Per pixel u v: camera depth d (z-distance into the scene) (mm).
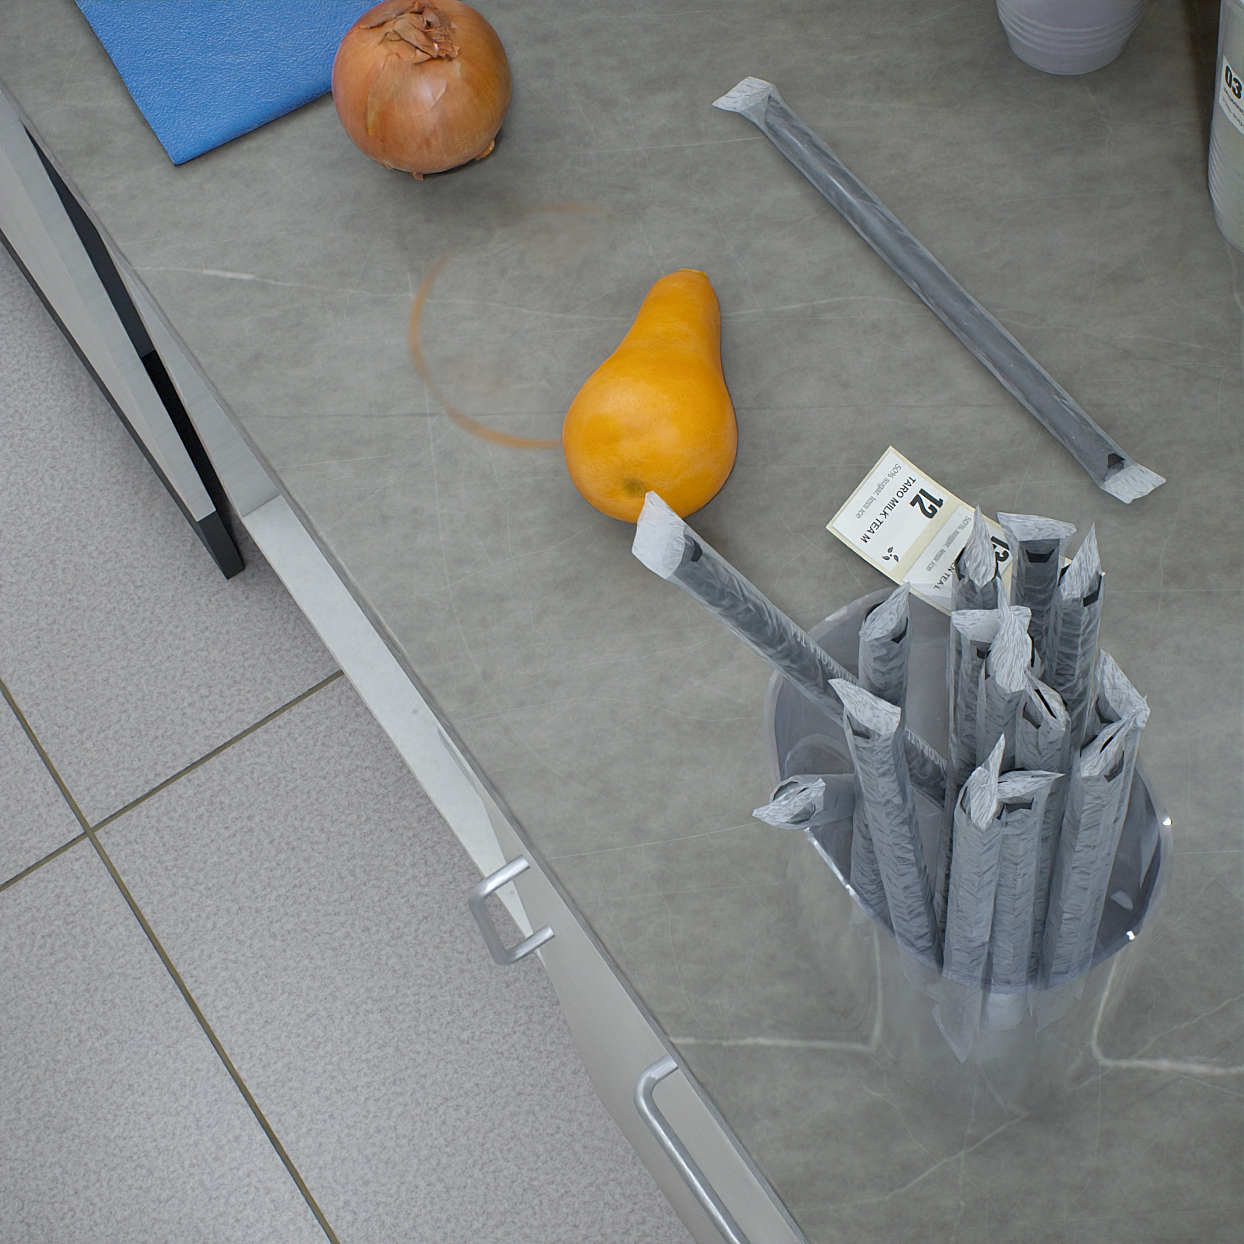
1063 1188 854
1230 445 972
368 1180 1810
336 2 1108
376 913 1900
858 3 1087
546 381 1019
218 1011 1879
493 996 1861
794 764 933
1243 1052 868
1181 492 966
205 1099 1850
